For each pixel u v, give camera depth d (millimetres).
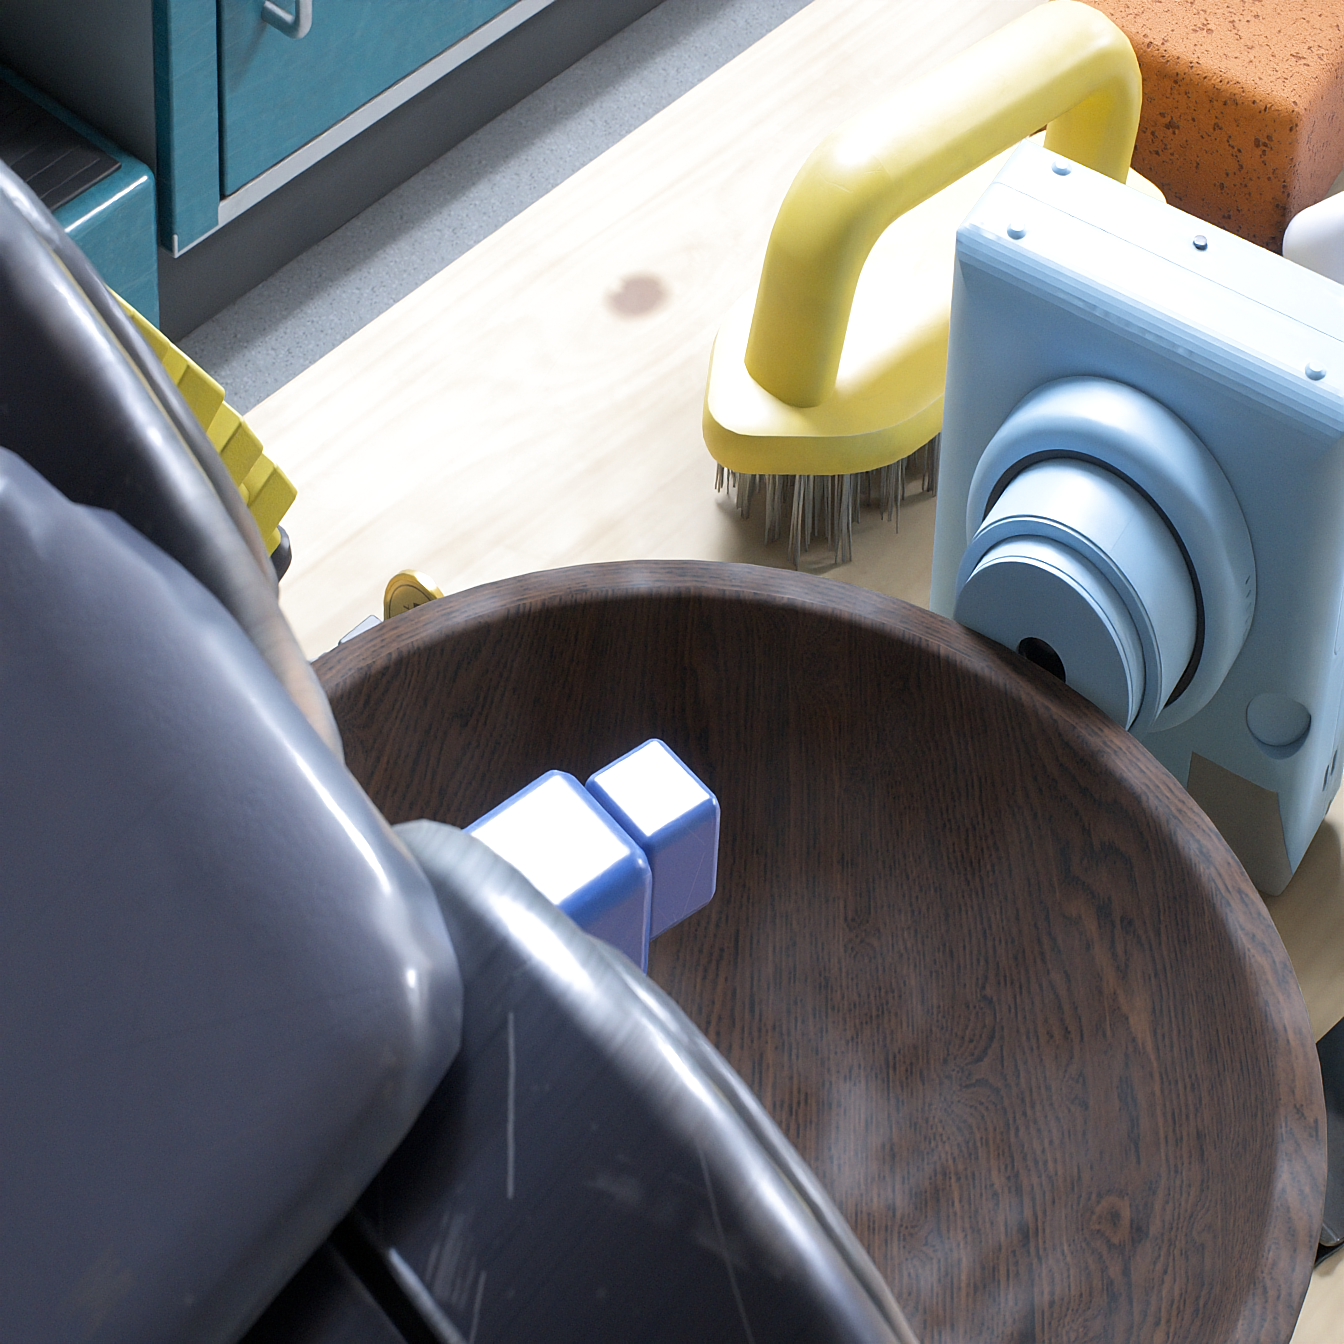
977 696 794
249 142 2468
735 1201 182
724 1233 182
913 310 947
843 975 797
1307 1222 690
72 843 185
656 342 995
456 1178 184
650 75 2830
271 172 2502
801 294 906
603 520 942
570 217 1033
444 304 1002
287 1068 182
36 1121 182
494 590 803
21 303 194
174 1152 181
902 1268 757
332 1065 183
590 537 937
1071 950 776
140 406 196
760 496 952
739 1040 794
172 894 184
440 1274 182
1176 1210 727
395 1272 183
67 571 189
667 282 1014
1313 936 852
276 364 2554
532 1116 184
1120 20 1032
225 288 2586
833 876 803
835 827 805
